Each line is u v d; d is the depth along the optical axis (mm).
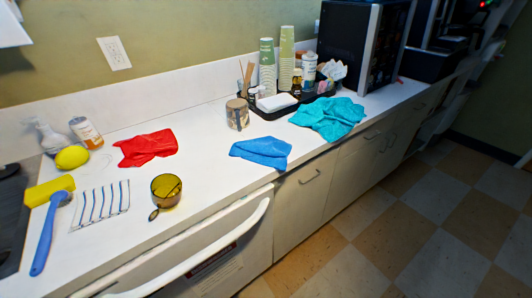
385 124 1114
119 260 506
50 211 552
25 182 724
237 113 807
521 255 1324
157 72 903
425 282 1226
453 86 1681
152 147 779
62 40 692
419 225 1501
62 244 520
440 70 1110
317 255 1363
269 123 917
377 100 1049
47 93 737
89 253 500
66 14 668
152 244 543
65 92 764
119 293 552
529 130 1751
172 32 859
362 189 1516
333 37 1100
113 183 652
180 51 913
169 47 881
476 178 1819
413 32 1150
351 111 904
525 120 1747
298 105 975
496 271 1259
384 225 1509
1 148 727
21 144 752
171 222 558
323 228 1506
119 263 511
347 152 1013
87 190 629
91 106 814
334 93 1092
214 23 934
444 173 1875
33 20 636
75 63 739
